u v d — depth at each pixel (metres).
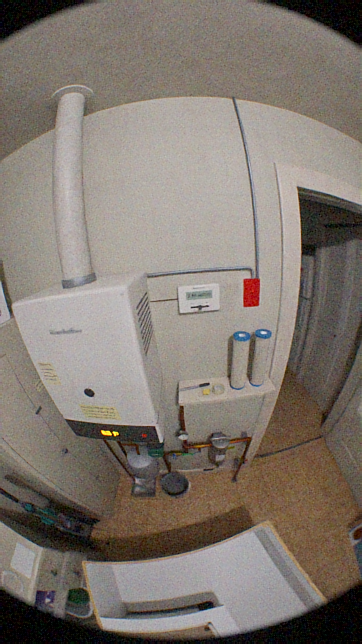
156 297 0.686
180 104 0.400
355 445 0.775
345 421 0.979
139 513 0.893
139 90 0.322
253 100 0.360
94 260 0.634
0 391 0.443
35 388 0.644
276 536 0.321
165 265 0.644
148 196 0.554
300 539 0.417
